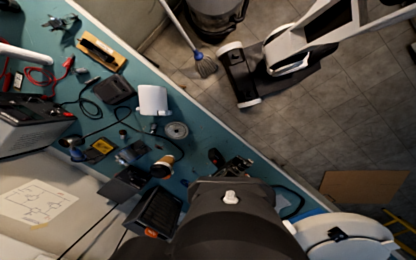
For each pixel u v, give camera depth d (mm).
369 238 199
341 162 1411
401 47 992
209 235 63
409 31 953
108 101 408
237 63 925
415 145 1295
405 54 1008
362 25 319
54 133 432
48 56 373
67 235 379
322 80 1107
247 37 1014
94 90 374
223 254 55
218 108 1243
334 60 1046
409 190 1514
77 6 327
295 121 1257
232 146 460
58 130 431
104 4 630
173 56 1089
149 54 1092
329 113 1212
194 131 444
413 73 1055
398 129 1240
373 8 914
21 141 364
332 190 1559
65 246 361
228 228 66
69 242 371
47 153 509
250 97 992
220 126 432
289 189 514
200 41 1039
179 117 427
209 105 1236
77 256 361
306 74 950
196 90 1188
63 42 358
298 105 1197
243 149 462
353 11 301
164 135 455
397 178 1449
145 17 833
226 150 467
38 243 337
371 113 1194
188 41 732
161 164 389
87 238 401
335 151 1362
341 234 195
